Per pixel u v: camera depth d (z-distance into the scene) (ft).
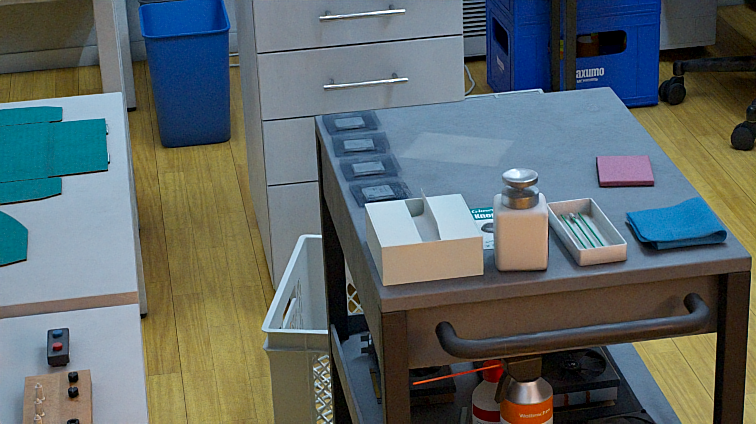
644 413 7.547
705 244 6.750
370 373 8.298
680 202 7.120
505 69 15.223
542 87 15.012
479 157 7.650
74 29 16.827
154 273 12.678
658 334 6.463
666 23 16.125
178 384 11.174
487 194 7.279
